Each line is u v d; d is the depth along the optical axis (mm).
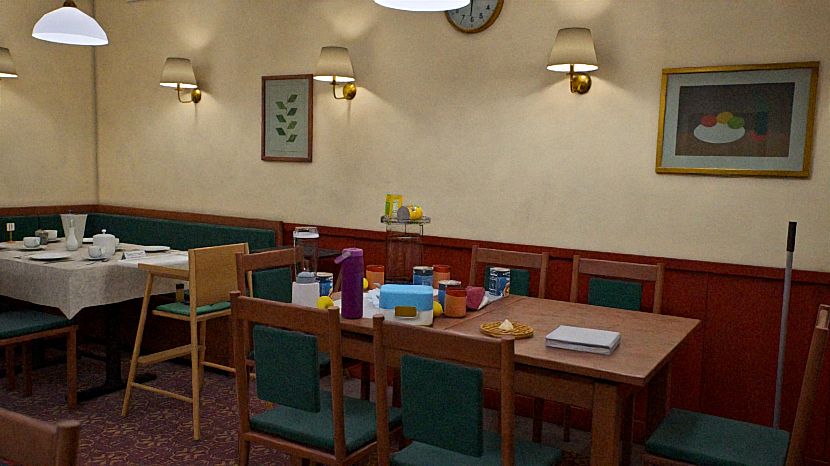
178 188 4981
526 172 3602
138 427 3415
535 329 2442
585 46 3192
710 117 3123
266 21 4443
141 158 5164
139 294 3744
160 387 4003
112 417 3536
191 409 3670
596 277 3450
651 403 2688
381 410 1940
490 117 3685
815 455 3017
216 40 4683
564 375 2123
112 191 5366
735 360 3150
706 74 3119
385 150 4044
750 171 3046
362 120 4113
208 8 4699
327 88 4230
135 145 5189
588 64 3182
